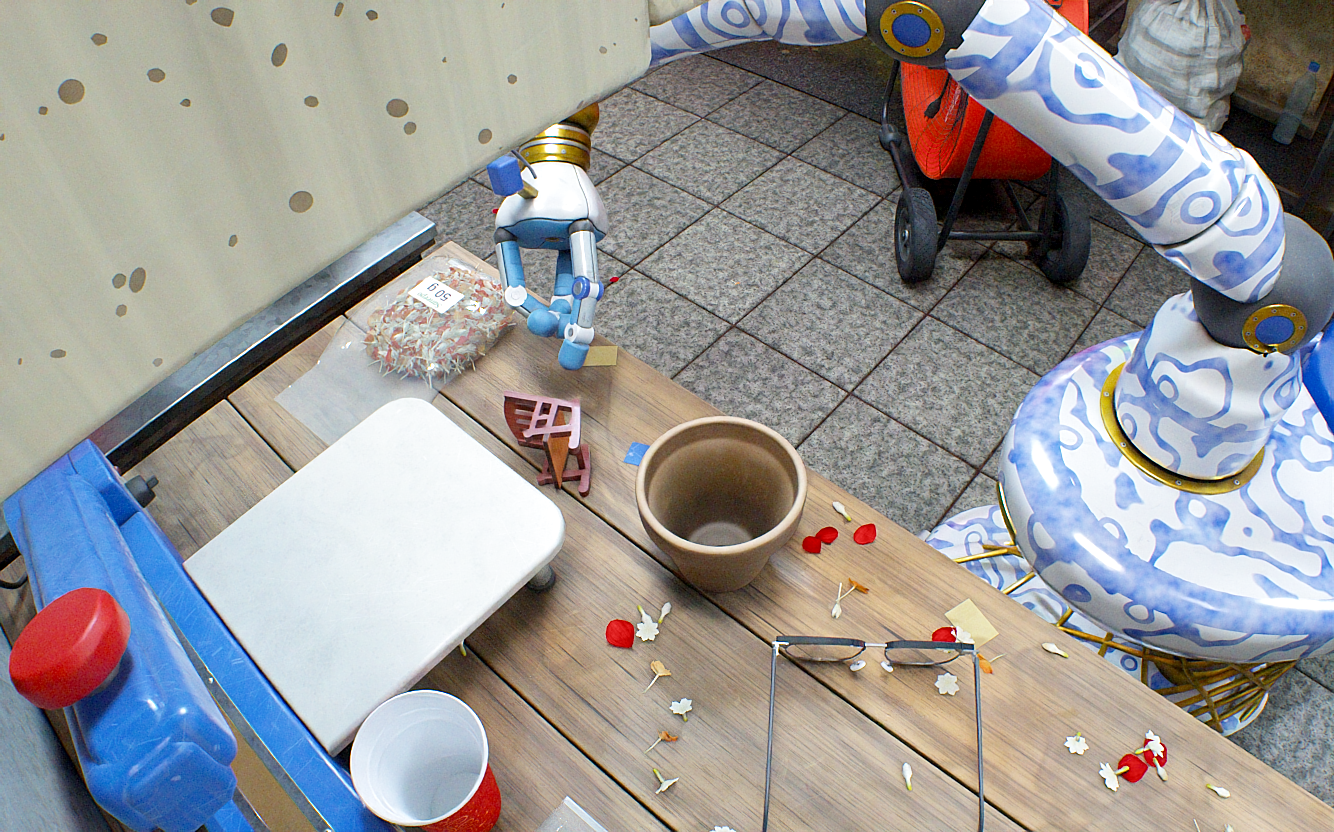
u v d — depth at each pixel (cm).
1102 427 71.5
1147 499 66.8
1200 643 62.8
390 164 6.5
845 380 174.2
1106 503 66.9
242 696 51.5
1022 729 55.7
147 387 5.8
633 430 73.4
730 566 55.6
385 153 6.4
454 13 6.2
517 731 57.4
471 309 79.6
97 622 32.2
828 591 63.2
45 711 58.0
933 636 60.3
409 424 65.1
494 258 202.6
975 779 53.8
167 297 5.6
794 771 55.0
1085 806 51.9
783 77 251.2
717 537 65.8
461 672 60.2
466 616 54.8
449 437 64.2
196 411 85.3
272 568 57.4
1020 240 185.4
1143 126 50.2
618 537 66.9
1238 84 242.1
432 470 62.3
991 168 177.5
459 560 57.5
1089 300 187.1
